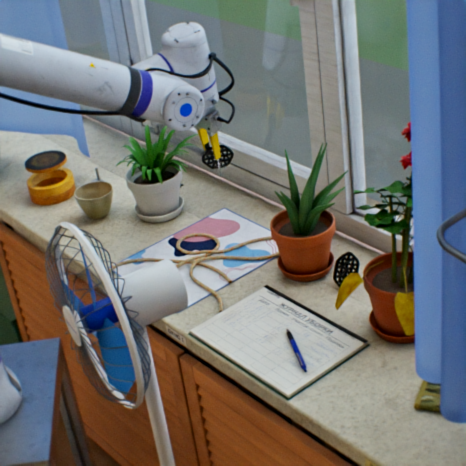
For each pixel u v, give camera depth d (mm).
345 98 2020
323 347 1827
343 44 1955
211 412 1996
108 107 1902
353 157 2088
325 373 1770
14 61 1744
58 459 2773
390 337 1810
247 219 2299
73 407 2264
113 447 2606
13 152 2812
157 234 2292
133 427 2416
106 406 2506
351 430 1632
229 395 1888
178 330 1950
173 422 2204
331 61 1978
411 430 1612
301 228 2012
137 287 1503
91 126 2907
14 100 1771
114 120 2844
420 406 1648
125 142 2774
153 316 1518
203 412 2037
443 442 1577
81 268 2223
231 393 1880
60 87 1815
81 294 2293
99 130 2873
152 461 2427
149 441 2366
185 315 1989
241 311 1962
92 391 2554
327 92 2031
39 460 1849
